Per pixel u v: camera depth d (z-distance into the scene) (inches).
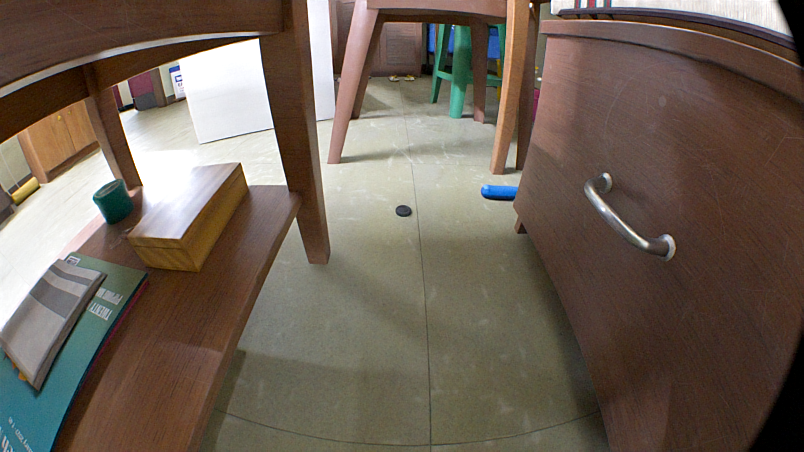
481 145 31.02
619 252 6.56
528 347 10.15
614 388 5.10
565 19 8.69
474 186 22.78
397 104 49.17
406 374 9.95
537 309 11.86
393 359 10.61
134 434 3.27
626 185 6.34
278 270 15.39
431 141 32.11
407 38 75.75
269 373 9.94
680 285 3.62
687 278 3.40
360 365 10.43
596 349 6.75
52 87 6.95
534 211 13.49
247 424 7.79
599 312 7.13
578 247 9.16
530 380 8.74
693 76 2.84
